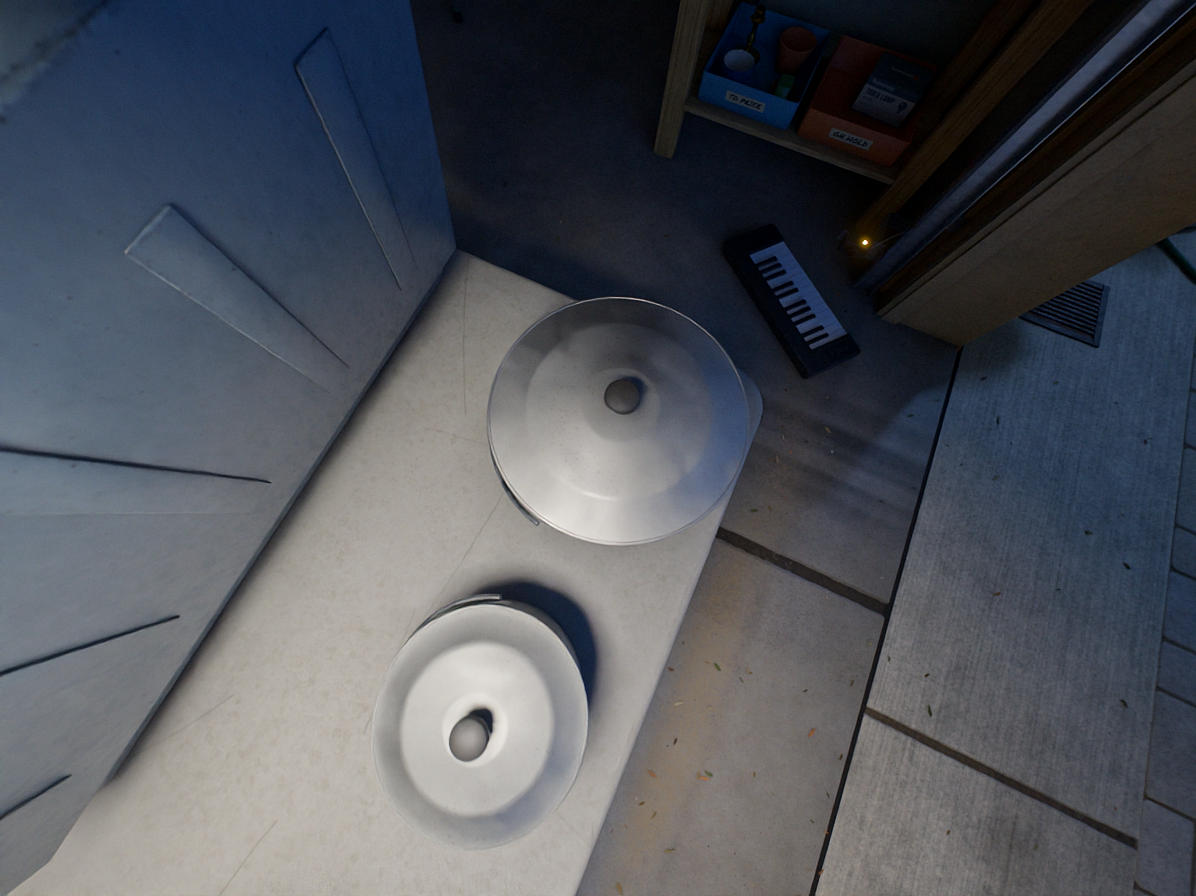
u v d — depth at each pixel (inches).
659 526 12.80
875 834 39.02
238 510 12.22
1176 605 44.44
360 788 15.26
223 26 6.18
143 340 7.33
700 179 58.31
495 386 13.99
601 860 38.35
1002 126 44.09
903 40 51.80
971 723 41.42
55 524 7.47
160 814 15.01
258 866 14.65
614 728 15.82
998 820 39.38
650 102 61.87
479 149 59.36
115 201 5.99
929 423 49.40
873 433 49.03
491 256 54.83
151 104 5.84
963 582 44.84
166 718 15.79
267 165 7.89
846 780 40.11
